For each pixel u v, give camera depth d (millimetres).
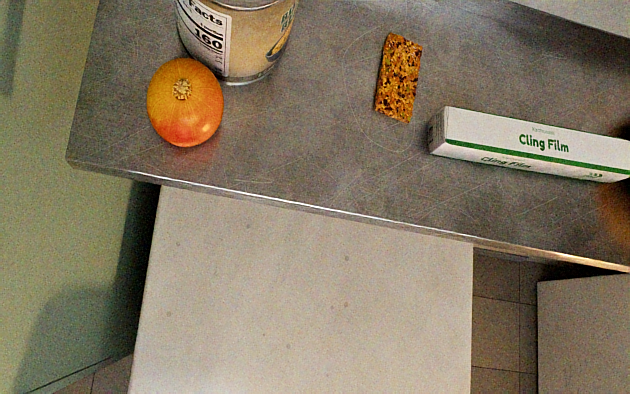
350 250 1317
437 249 1379
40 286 687
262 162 561
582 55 710
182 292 1193
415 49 631
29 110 576
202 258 1221
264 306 1234
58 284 764
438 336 1328
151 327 1160
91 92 531
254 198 563
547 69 689
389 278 1328
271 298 1242
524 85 674
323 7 622
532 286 2391
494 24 683
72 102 719
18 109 547
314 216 1313
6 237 559
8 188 548
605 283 1927
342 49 616
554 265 2443
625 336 1800
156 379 1140
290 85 589
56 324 779
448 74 647
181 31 530
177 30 565
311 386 1221
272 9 445
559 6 646
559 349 2134
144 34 558
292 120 580
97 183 913
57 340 794
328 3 625
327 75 603
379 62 625
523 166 623
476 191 621
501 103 658
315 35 611
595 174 634
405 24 646
